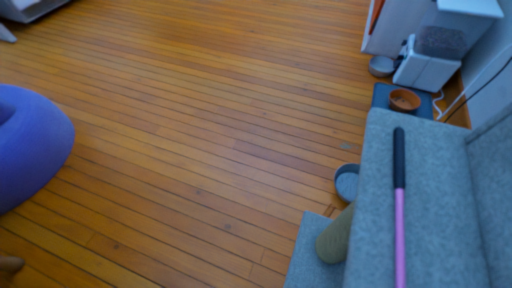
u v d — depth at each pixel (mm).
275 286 614
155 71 1162
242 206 745
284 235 690
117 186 791
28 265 654
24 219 728
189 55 1242
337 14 1488
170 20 1468
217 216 726
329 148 874
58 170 829
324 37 1329
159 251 668
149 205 750
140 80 1122
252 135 915
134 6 1589
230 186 786
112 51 1272
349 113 978
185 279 626
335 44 1286
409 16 1025
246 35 1352
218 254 662
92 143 901
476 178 220
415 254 188
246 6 1569
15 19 1422
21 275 637
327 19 1451
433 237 196
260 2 1602
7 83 1121
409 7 998
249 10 1535
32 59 1236
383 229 200
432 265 183
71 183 801
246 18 1472
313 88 1073
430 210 210
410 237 196
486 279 177
